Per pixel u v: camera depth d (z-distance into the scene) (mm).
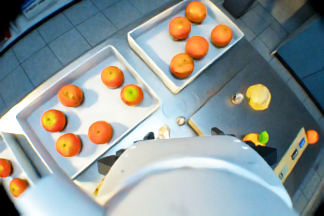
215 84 479
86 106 403
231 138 130
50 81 407
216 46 504
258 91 392
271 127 404
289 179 450
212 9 501
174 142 123
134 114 418
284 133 406
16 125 368
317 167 1460
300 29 1377
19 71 1221
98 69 429
